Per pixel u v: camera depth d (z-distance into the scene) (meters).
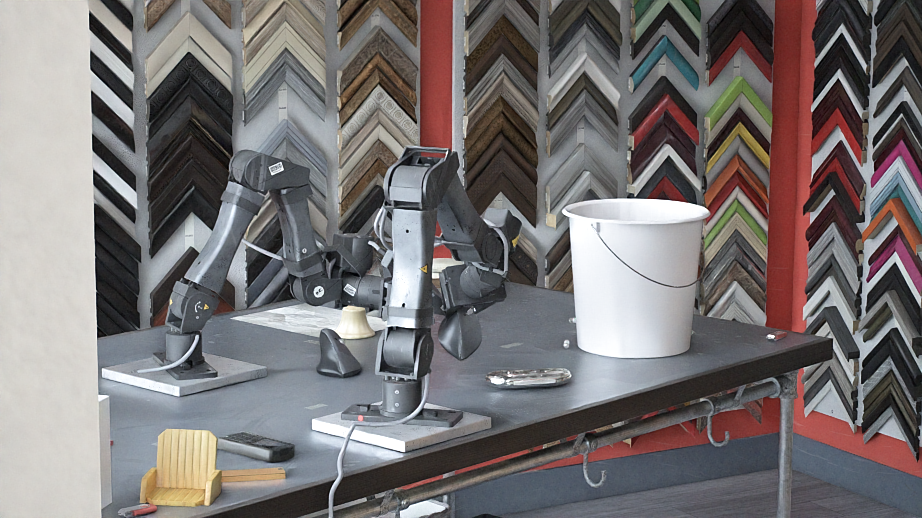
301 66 5.594
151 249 5.467
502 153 5.928
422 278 3.638
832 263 6.321
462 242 3.808
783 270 6.519
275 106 5.595
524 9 5.896
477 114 5.873
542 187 6.036
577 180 6.059
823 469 6.489
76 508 0.444
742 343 4.331
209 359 4.090
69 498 0.442
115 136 5.393
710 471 6.493
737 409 6.501
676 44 6.184
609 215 4.376
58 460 0.440
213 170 5.517
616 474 6.323
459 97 5.860
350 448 3.563
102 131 5.374
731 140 6.312
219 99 5.491
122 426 3.690
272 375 4.049
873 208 6.162
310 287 4.085
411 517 4.814
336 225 5.737
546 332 4.419
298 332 4.404
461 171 5.899
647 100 6.140
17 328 0.431
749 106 6.316
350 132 5.686
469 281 3.948
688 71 6.188
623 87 6.118
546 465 6.204
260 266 5.627
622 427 4.015
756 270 6.423
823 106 6.305
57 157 0.430
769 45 6.326
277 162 4.009
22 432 0.435
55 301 0.434
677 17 6.148
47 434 0.438
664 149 6.170
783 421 4.410
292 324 4.477
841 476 6.421
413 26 5.729
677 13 6.167
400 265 3.652
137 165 5.434
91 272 0.437
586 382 4.010
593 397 3.901
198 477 3.309
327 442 3.598
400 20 5.715
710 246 6.330
